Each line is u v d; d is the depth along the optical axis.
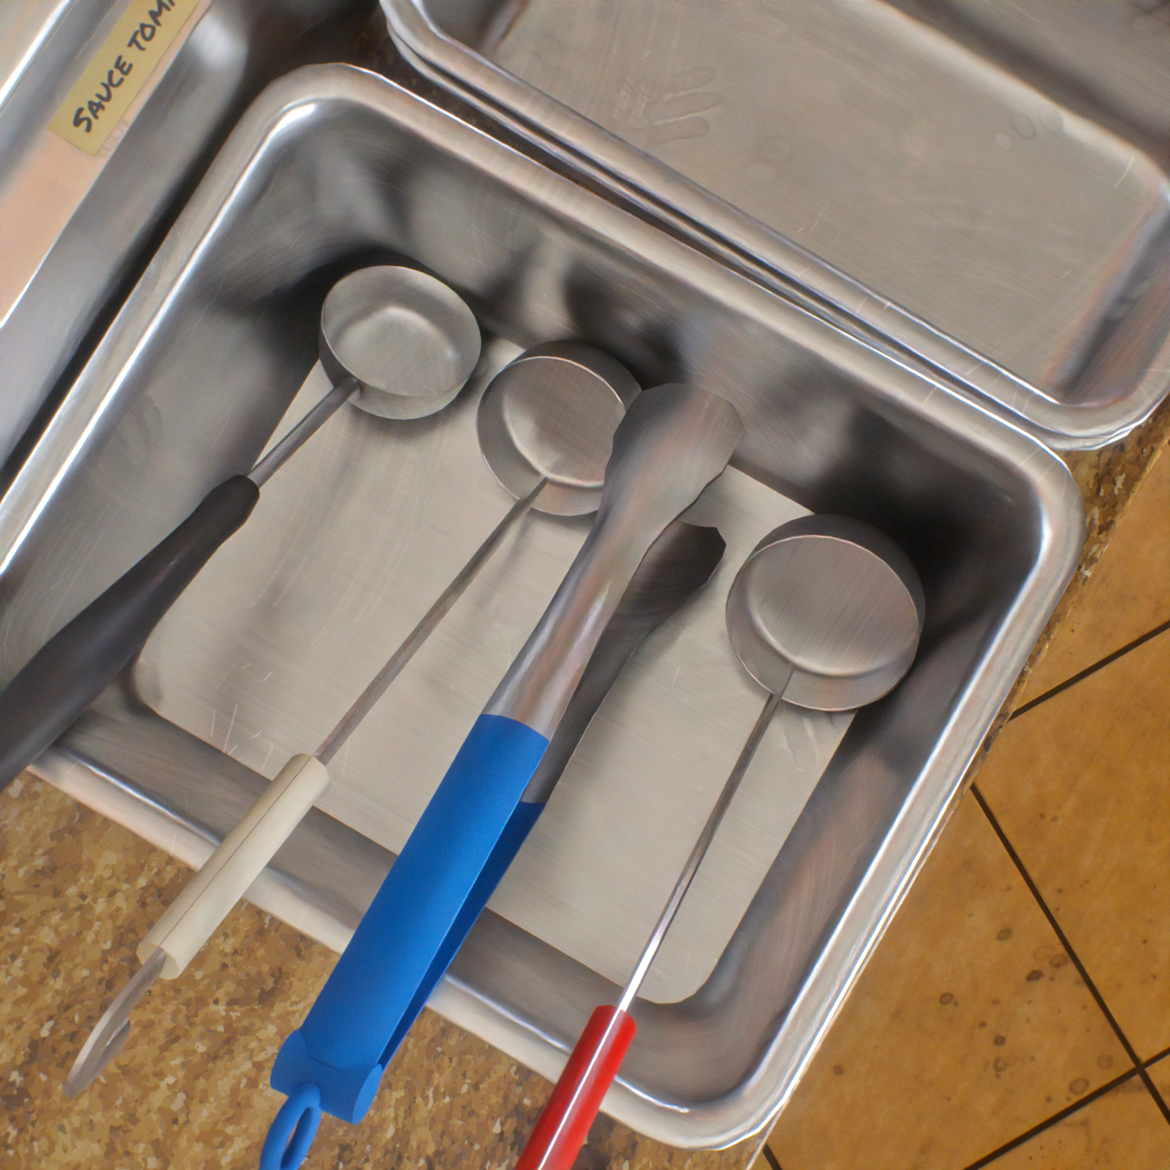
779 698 0.770
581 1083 0.610
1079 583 0.807
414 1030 0.786
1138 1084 1.637
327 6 0.711
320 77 0.682
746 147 0.809
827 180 0.807
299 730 0.801
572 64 0.815
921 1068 1.640
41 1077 0.786
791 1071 0.636
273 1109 0.783
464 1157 0.779
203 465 0.775
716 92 0.812
